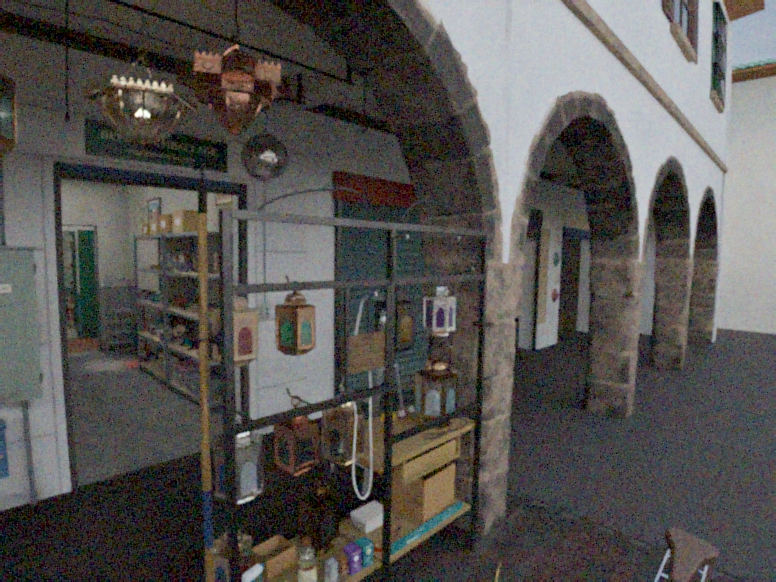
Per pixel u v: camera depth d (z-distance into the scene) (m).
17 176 2.838
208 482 1.489
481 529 2.777
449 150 2.472
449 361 2.805
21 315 2.754
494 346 2.701
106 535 2.695
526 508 3.119
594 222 4.860
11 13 2.660
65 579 2.296
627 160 4.277
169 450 3.926
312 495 2.155
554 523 2.933
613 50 3.786
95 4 2.612
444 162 2.538
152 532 2.751
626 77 4.153
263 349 4.282
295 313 1.741
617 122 4.019
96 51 3.046
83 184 7.242
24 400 2.902
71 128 3.035
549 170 7.824
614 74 3.911
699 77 6.671
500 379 2.788
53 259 3.023
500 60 2.546
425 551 2.647
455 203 2.629
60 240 3.069
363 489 3.238
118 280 7.233
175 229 5.408
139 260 7.442
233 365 1.601
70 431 3.191
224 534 1.861
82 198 7.249
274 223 4.267
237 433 1.493
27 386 2.800
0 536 2.613
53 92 2.938
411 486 2.501
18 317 2.743
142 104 2.163
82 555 2.497
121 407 4.966
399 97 2.398
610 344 4.905
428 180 2.683
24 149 2.852
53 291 3.037
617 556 2.588
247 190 4.052
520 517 3.005
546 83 2.974
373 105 4.545
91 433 4.225
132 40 3.100
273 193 4.234
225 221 1.409
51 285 3.026
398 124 2.554
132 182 3.417
